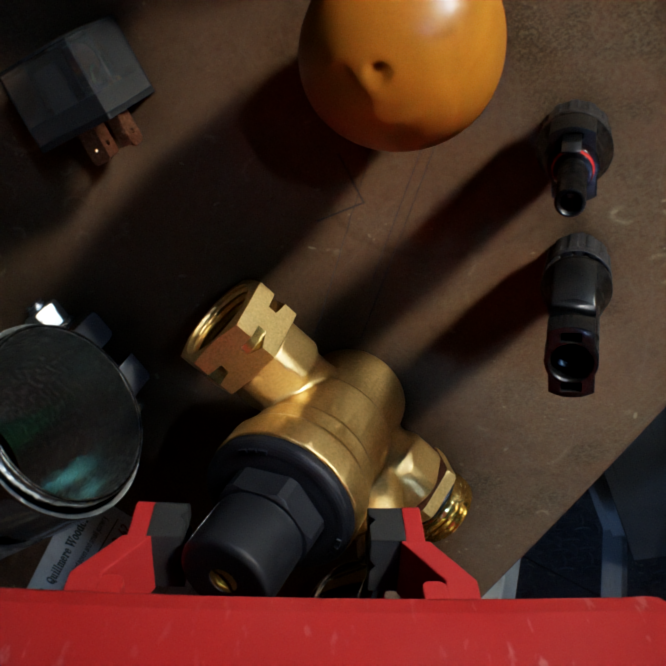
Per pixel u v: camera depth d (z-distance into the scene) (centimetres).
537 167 23.4
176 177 26.6
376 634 17.8
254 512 21.7
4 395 31.0
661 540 109.6
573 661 17.2
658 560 144.2
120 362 31.2
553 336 19.3
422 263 26.0
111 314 30.4
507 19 21.5
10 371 29.6
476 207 24.5
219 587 21.5
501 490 29.9
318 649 17.3
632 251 23.9
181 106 25.3
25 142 27.4
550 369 19.8
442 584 20.4
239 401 30.9
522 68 22.1
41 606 17.9
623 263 24.2
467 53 17.9
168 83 25.0
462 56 17.8
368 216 25.6
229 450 23.3
